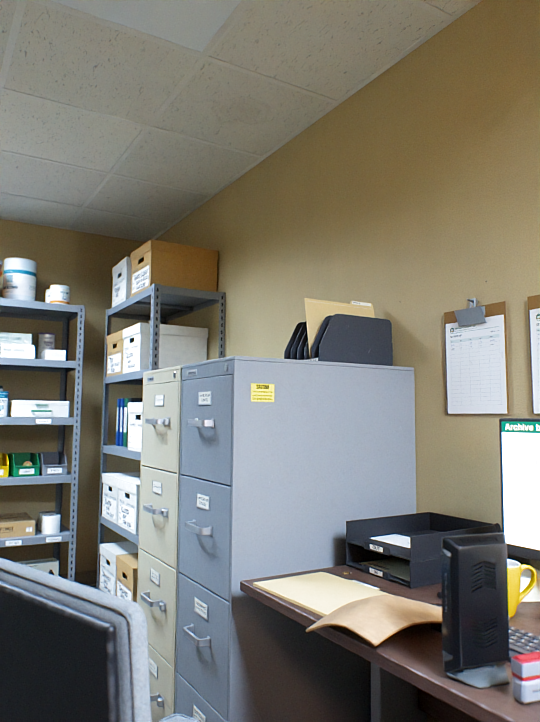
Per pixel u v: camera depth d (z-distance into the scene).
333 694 1.702
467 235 1.810
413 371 1.964
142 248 3.243
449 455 1.822
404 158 2.073
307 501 1.709
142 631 0.797
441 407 1.862
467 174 1.824
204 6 1.849
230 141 2.778
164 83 2.292
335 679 1.710
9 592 0.940
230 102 2.430
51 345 3.837
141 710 0.789
